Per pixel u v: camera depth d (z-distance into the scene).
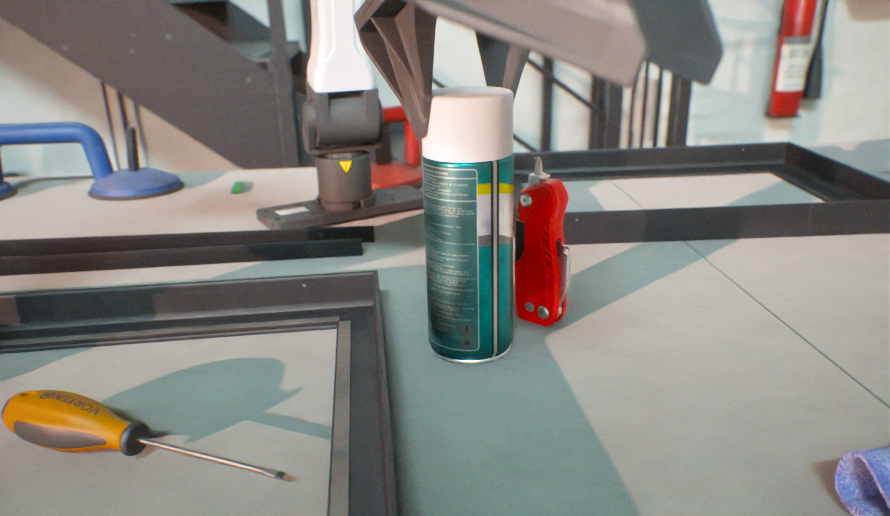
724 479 0.404
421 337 0.575
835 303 0.614
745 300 0.625
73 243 0.776
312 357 0.549
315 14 0.770
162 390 0.511
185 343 0.578
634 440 0.439
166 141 3.029
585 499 0.390
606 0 0.218
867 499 0.377
